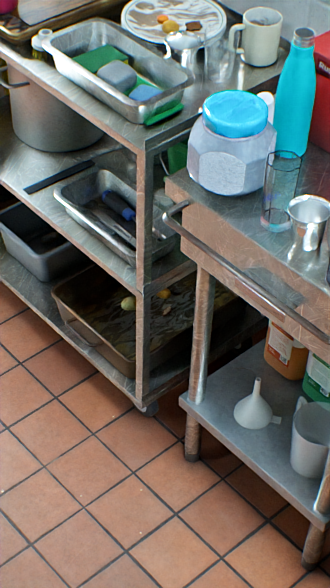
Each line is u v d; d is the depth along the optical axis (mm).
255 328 2577
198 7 2139
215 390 2289
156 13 2121
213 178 1704
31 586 2199
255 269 1767
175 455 2462
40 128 2384
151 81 1963
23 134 2432
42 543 2276
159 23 2092
